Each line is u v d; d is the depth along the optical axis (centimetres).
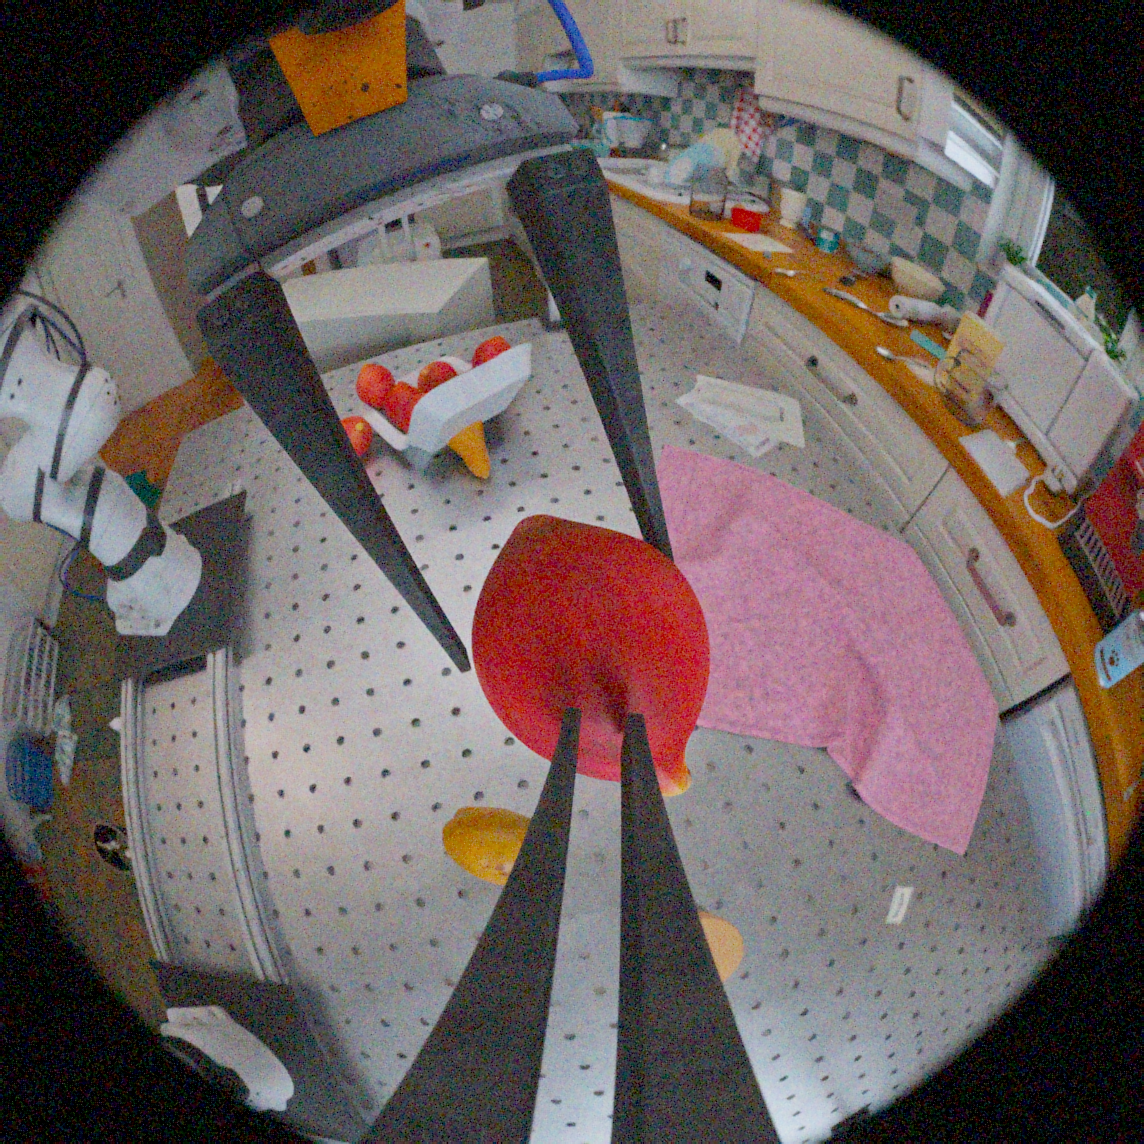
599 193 9.4
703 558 60.7
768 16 41.7
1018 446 54.5
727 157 103.3
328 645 56.4
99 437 32.3
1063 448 46.2
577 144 178.9
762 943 36.7
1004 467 49.9
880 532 64.8
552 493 69.1
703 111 125.8
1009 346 51.0
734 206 105.1
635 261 137.7
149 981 57.2
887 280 89.1
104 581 147.5
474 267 109.5
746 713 51.2
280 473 73.5
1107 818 21.9
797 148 99.0
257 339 8.4
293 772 47.3
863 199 89.3
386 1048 28.8
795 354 86.9
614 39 101.5
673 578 12.6
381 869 42.1
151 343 195.6
